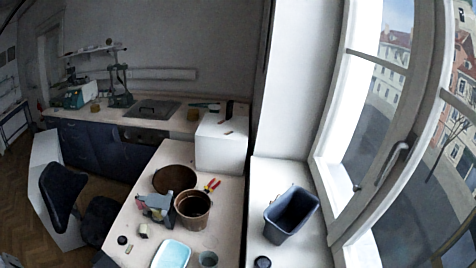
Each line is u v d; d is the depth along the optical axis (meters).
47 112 1.445
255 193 0.818
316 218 0.705
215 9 1.460
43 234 0.958
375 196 0.387
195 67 1.786
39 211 0.699
